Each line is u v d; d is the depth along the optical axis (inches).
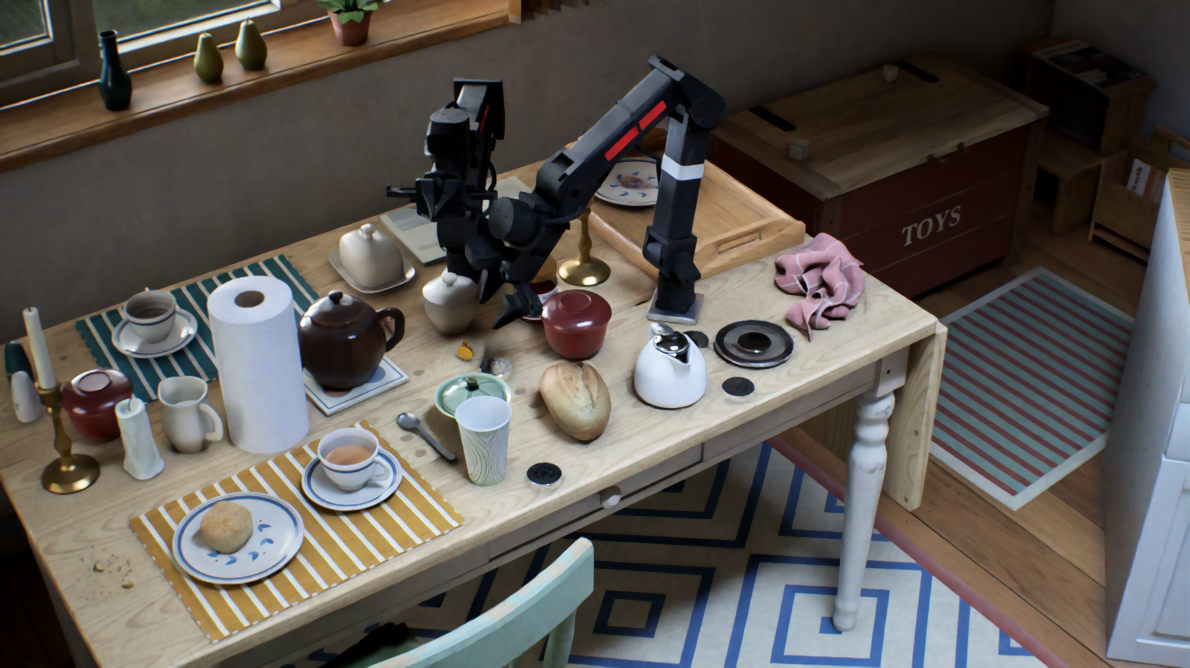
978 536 125.62
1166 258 113.04
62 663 109.50
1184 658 111.95
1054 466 133.22
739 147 143.90
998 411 139.97
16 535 118.63
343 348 87.89
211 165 116.16
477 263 87.46
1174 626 110.44
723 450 94.51
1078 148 168.33
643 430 88.52
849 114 149.40
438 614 116.18
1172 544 106.67
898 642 114.85
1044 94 175.97
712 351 95.42
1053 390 142.93
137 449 82.19
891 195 142.87
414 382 91.81
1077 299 156.65
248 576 76.01
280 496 82.32
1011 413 139.74
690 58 143.35
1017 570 122.11
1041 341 149.90
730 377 93.14
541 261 89.56
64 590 75.30
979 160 149.37
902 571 121.61
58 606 101.21
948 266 154.33
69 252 111.40
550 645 73.44
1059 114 180.86
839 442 112.93
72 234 110.89
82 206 110.40
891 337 97.20
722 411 90.24
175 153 113.59
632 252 103.51
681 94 89.39
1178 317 104.58
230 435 86.35
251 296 83.55
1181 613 109.63
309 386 90.46
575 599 71.12
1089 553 123.91
